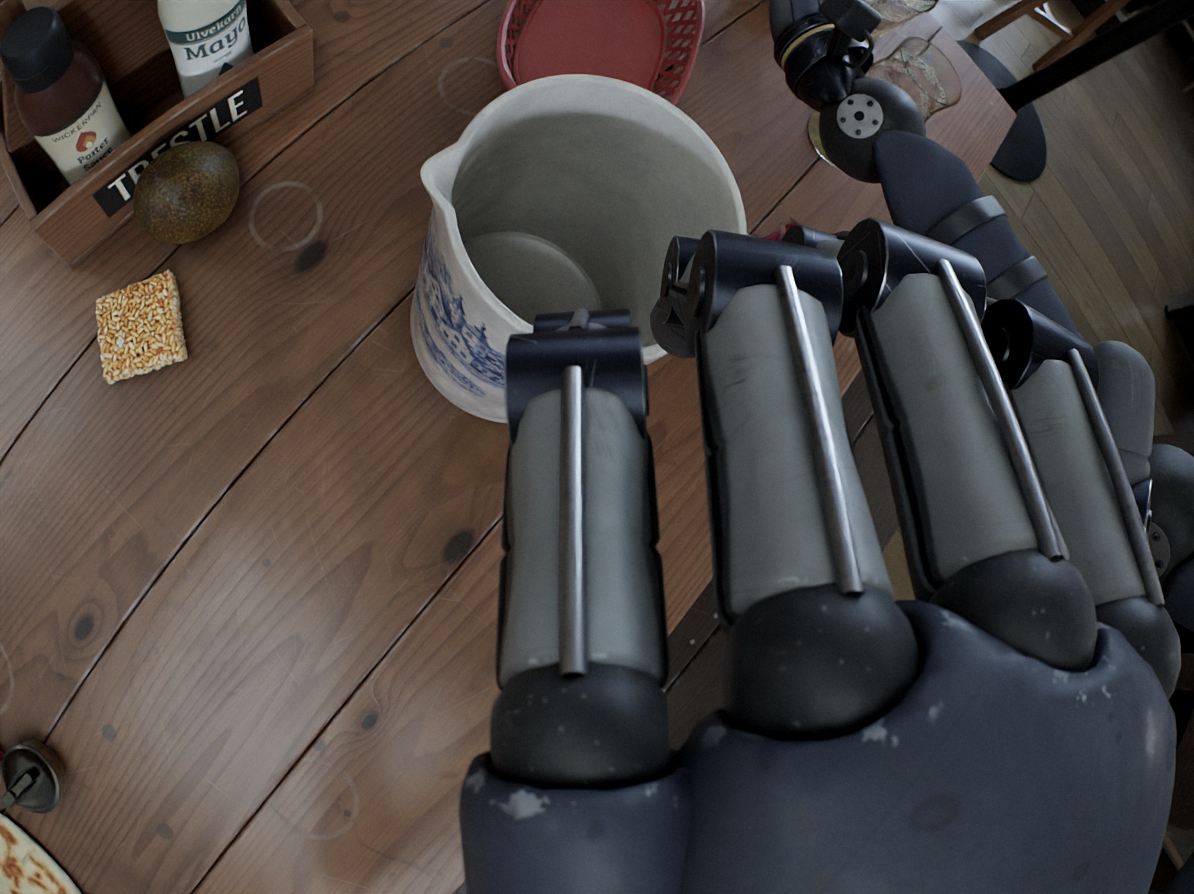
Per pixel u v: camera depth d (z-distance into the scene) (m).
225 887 0.411
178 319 0.434
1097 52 1.423
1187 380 2.194
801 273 0.077
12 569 0.380
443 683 0.488
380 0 0.510
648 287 0.456
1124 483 0.069
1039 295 0.361
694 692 0.875
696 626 0.883
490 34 0.542
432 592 0.492
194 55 0.359
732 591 0.059
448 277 0.321
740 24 0.632
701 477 0.570
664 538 0.555
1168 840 1.015
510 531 0.068
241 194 0.464
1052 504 0.074
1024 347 0.083
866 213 0.657
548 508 0.063
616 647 0.055
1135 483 0.086
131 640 0.412
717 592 0.061
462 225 0.464
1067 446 0.076
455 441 0.507
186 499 0.437
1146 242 2.172
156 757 0.408
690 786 0.051
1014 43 2.003
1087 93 2.162
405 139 0.511
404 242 0.505
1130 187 2.182
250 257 0.465
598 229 0.480
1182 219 2.365
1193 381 2.218
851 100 0.395
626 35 0.581
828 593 0.053
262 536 0.455
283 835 0.434
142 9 0.327
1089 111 2.141
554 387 0.071
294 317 0.474
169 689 0.418
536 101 0.330
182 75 0.381
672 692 0.865
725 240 0.078
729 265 0.076
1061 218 1.939
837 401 0.069
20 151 0.335
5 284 0.389
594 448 0.066
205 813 0.415
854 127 0.399
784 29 0.418
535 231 0.520
